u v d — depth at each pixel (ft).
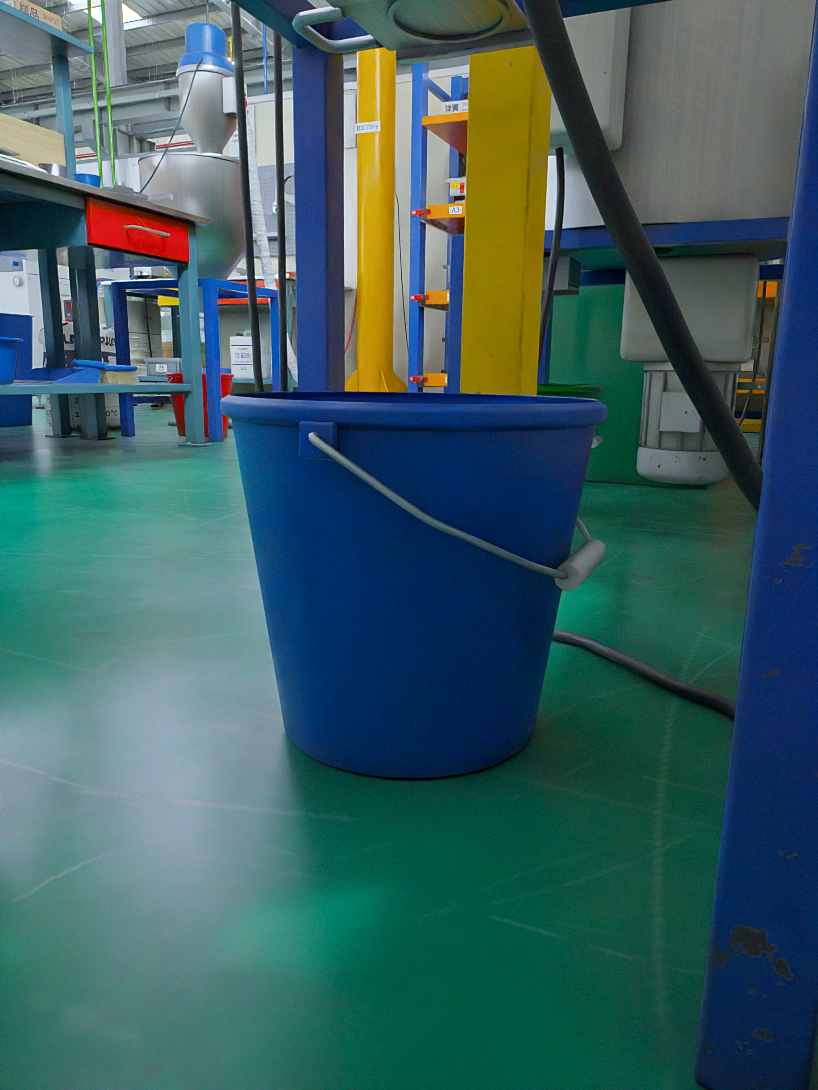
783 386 0.815
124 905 1.346
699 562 3.912
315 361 2.799
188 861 1.469
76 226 7.612
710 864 1.486
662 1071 1.042
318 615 1.685
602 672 2.439
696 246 4.588
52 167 7.556
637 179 3.878
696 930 1.308
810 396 0.807
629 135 3.848
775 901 0.925
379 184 14.552
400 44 1.857
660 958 1.244
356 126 14.431
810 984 0.928
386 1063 1.047
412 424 1.464
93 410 9.880
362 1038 1.085
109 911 1.330
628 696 2.260
